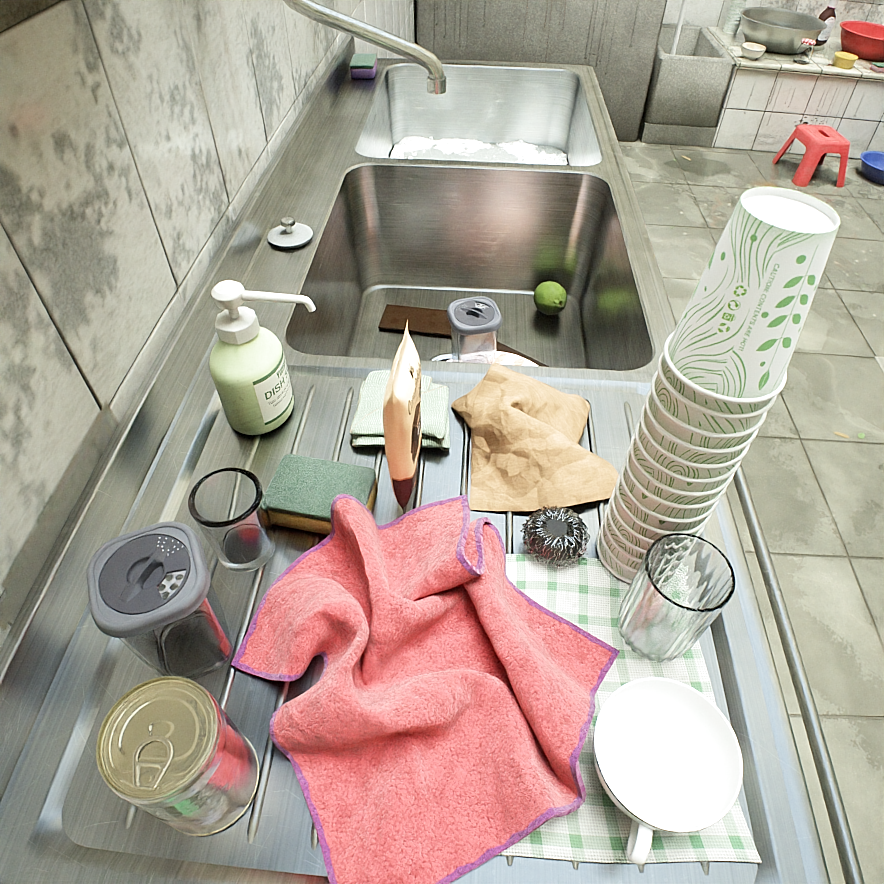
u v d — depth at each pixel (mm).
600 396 711
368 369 729
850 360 2010
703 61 2827
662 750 447
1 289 427
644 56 2833
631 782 432
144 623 392
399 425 506
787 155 3091
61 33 463
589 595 541
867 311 2197
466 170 1096
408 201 1145
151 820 422
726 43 3007
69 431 517
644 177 2873
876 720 1240
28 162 442
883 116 2923
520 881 401
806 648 1350
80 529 511
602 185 1076
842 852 456
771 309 337
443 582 494
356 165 1092
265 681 491
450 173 1102
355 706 414
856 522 1577
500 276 1245
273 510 567
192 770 348
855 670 1314
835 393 1902
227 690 483
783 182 2878
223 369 602
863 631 1375
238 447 655
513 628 476
